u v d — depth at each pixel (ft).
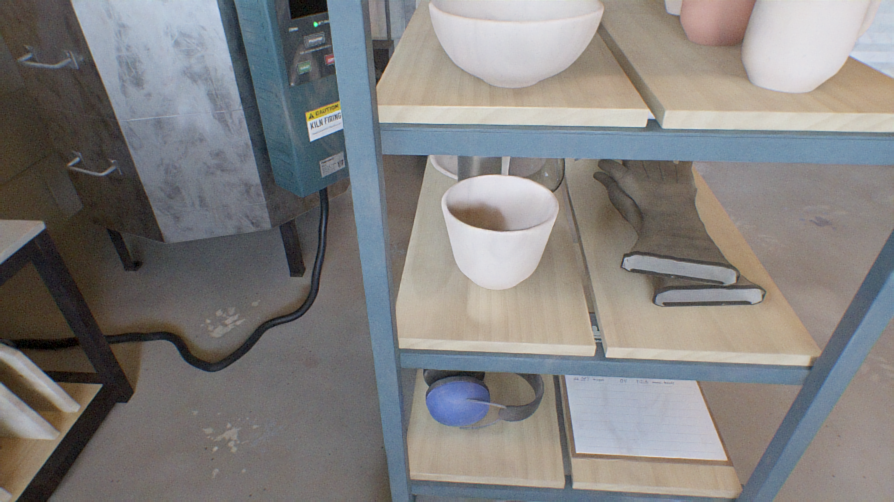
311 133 3.751
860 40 6.047
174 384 3.837
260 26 3.255
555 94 1.507
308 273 4.885
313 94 3.643
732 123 1.414
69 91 3.561
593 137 1.438
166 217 4.011
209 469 3.290
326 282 4.776
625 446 2.580
